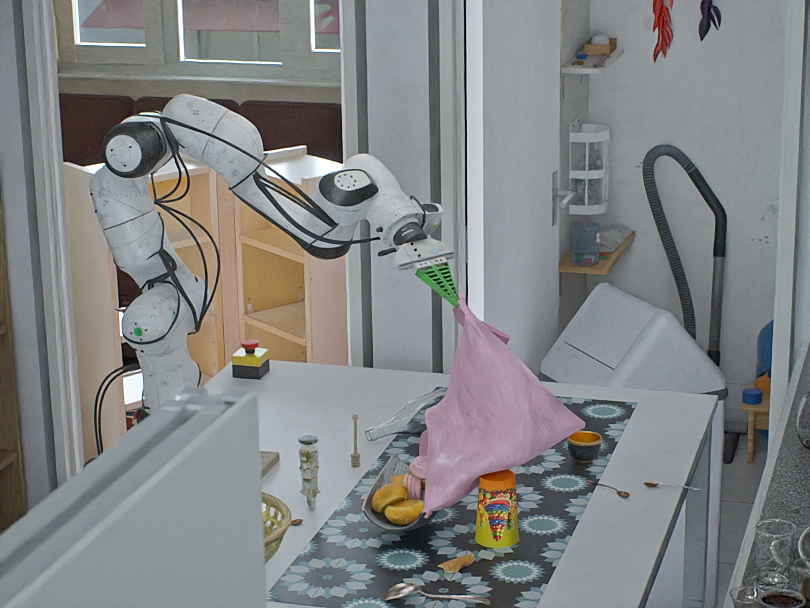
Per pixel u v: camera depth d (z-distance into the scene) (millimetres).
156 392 3547
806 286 4166
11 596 814
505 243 4674
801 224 4236
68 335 4819
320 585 3190
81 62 7538
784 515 3256
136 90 7491
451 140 4314
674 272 6023
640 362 4591
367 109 4439
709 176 6192
